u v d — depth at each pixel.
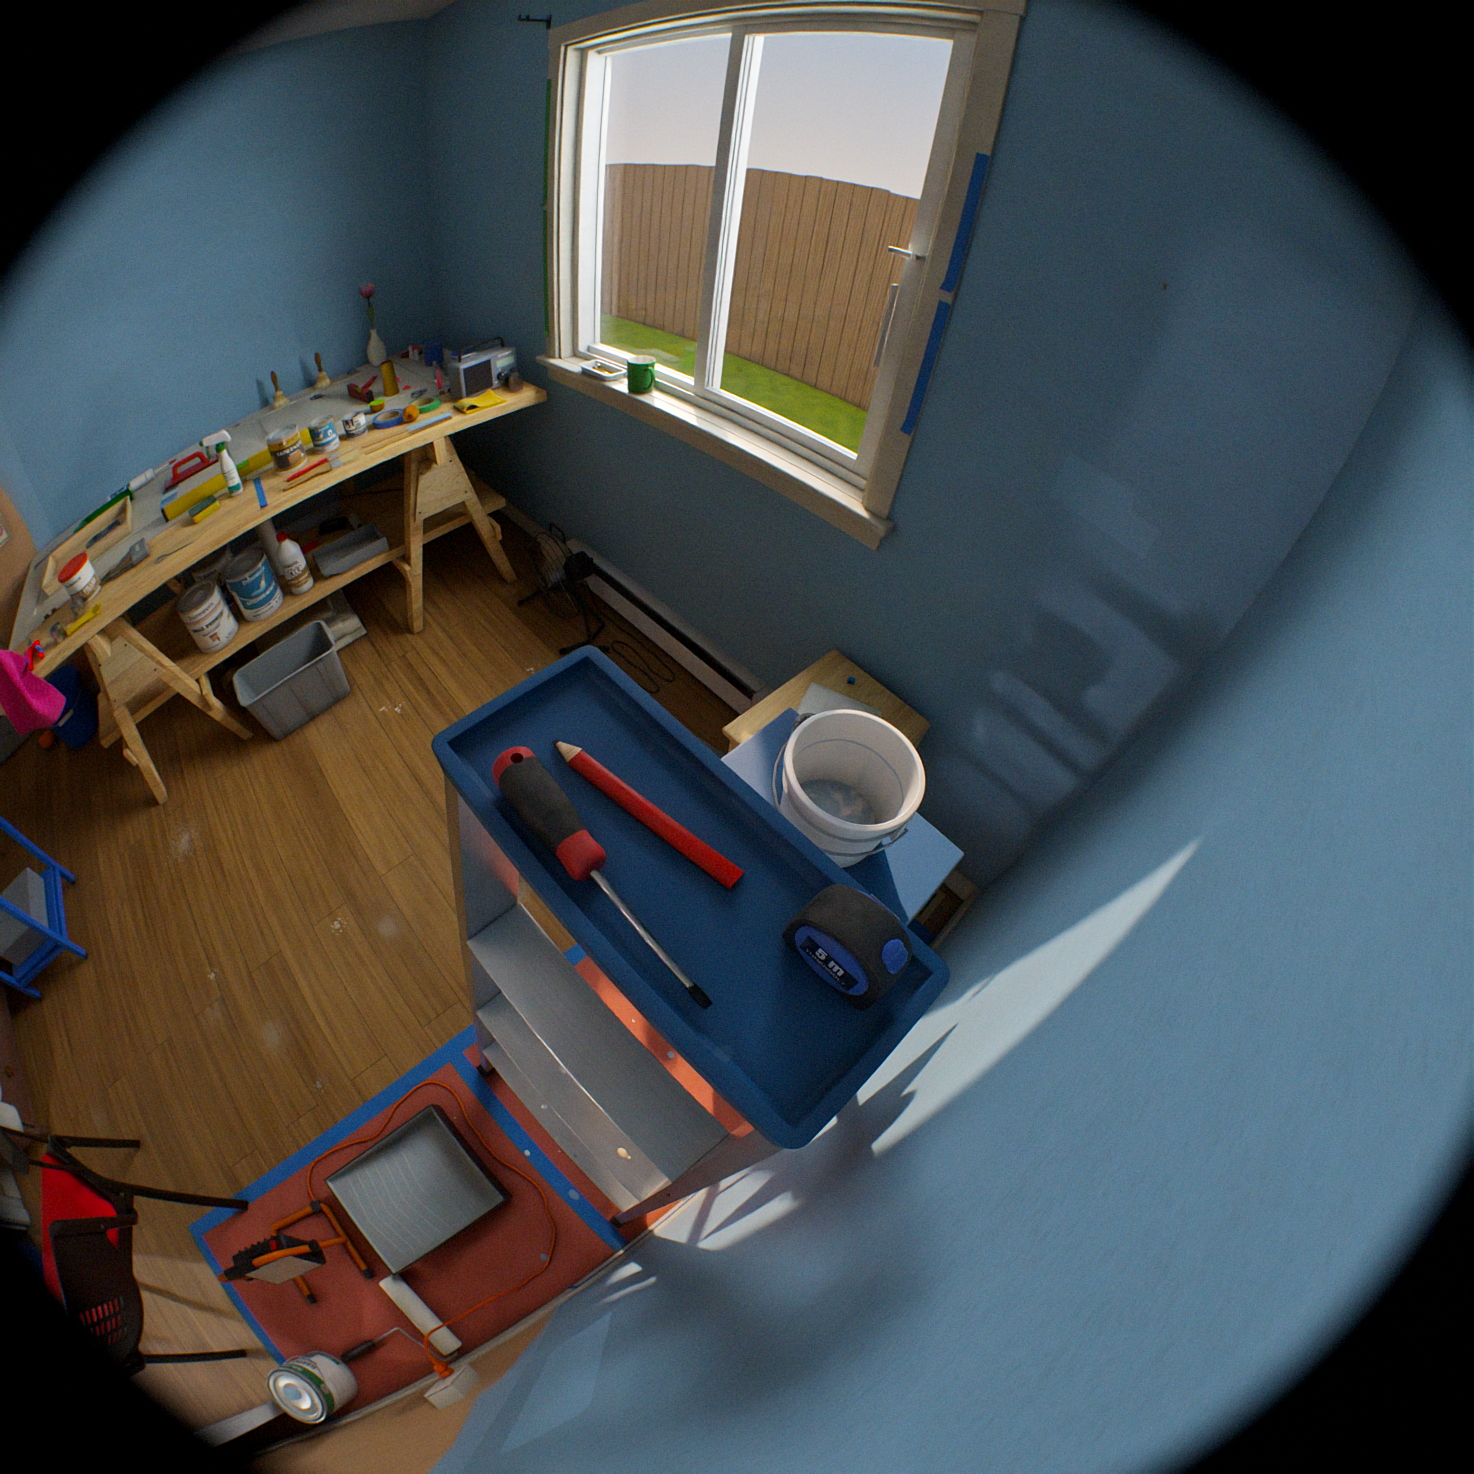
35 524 1.112
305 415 1.629
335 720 1.826
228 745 1.713
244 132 0.752
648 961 0.351
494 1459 0.261
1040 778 1.248
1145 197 0.432
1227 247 0.394
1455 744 0.129
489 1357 0.737
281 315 1.494
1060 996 0.487
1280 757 0.349
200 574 1.492
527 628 2.144
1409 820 0.151
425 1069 1.256
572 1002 0.620
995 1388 0.128
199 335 1.277
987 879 1.562
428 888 1.540
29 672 0.848
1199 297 0.484
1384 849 0.163
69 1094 0.872
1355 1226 0.058
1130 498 0.775
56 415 0.953
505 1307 0.926
